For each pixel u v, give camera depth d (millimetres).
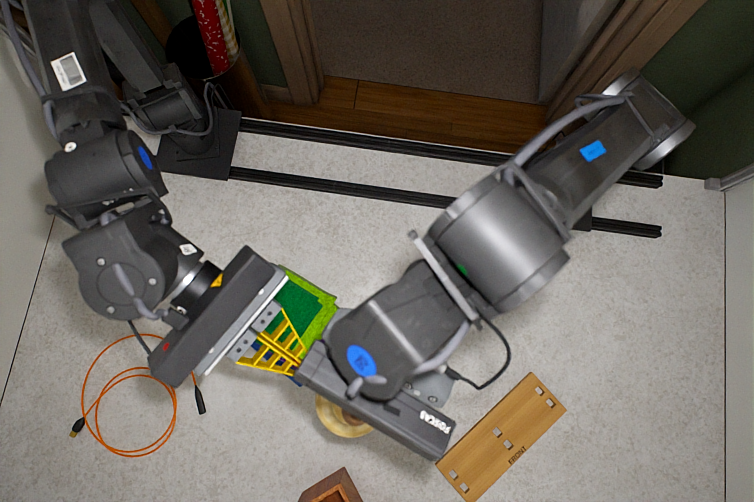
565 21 1561
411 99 1766
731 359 820
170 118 746
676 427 812
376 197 876
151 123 739
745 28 1101
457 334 307
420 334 279
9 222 780
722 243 875
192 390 821
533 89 1781
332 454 801
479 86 1783
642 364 832
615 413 816
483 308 308
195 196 890
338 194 892
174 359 377
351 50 1811
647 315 849
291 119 1754
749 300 799
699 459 801
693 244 875
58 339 837
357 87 1775
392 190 872
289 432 808
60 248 870
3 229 770
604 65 1306
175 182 895
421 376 398
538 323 846
